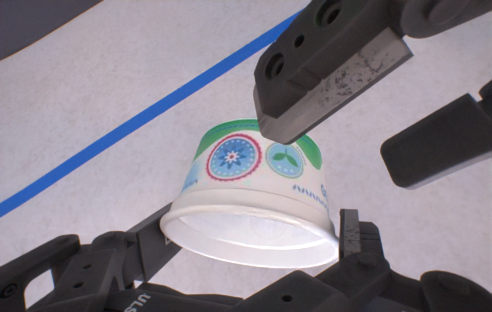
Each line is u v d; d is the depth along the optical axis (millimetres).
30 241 265
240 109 274
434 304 62
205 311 68
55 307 62
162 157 271
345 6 54
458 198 185
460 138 101
